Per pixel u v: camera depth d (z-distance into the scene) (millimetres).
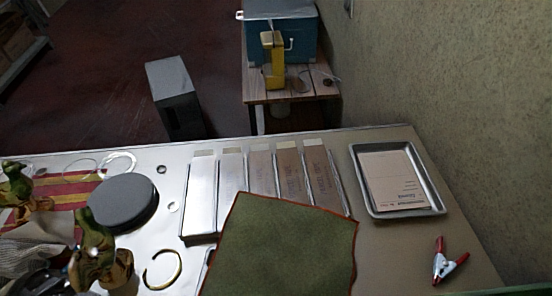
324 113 1982
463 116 606
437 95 690
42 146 1851
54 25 3014
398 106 893
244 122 1969
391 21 891
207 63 2474
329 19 1632
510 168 500
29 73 2418
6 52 2267
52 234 520
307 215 541
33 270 479
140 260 519
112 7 3297
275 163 626
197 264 512
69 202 601
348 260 501
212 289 469
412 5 765
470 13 562
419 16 737
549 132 426
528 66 450
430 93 718
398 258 513
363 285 484
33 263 474
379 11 970
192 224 537
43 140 1887
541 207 449
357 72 1241
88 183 633
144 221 571
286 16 1447
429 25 697
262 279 483
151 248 533
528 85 453
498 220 536
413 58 782
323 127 1747
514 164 491
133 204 564
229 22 2991
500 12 493
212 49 2630
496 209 539
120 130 1938
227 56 2544
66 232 546
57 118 2030
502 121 508
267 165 627
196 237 529
